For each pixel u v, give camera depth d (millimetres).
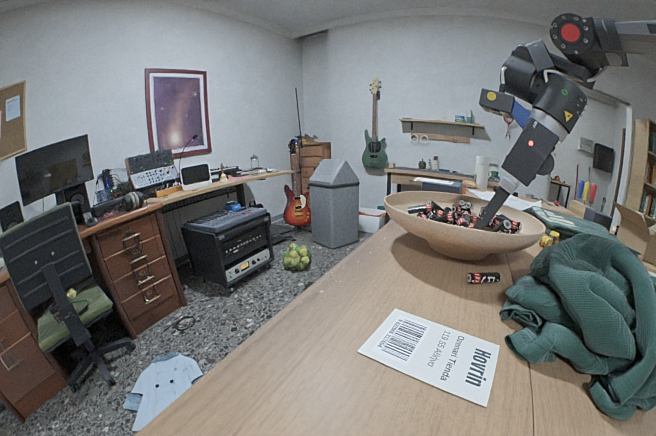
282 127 3066
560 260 192
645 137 938
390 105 2544
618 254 139
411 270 342
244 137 2583
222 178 1841
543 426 125
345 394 173
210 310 1595
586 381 146
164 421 143
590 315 137
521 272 332
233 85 2180
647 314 99
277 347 218
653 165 1013
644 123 885
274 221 3436
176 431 138
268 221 1932
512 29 1388
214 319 1509
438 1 1481
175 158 1943
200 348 1274
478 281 299
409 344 214
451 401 160
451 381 175
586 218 779
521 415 138
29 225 515
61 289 693
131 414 847
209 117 2098
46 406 714
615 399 105
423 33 1901
